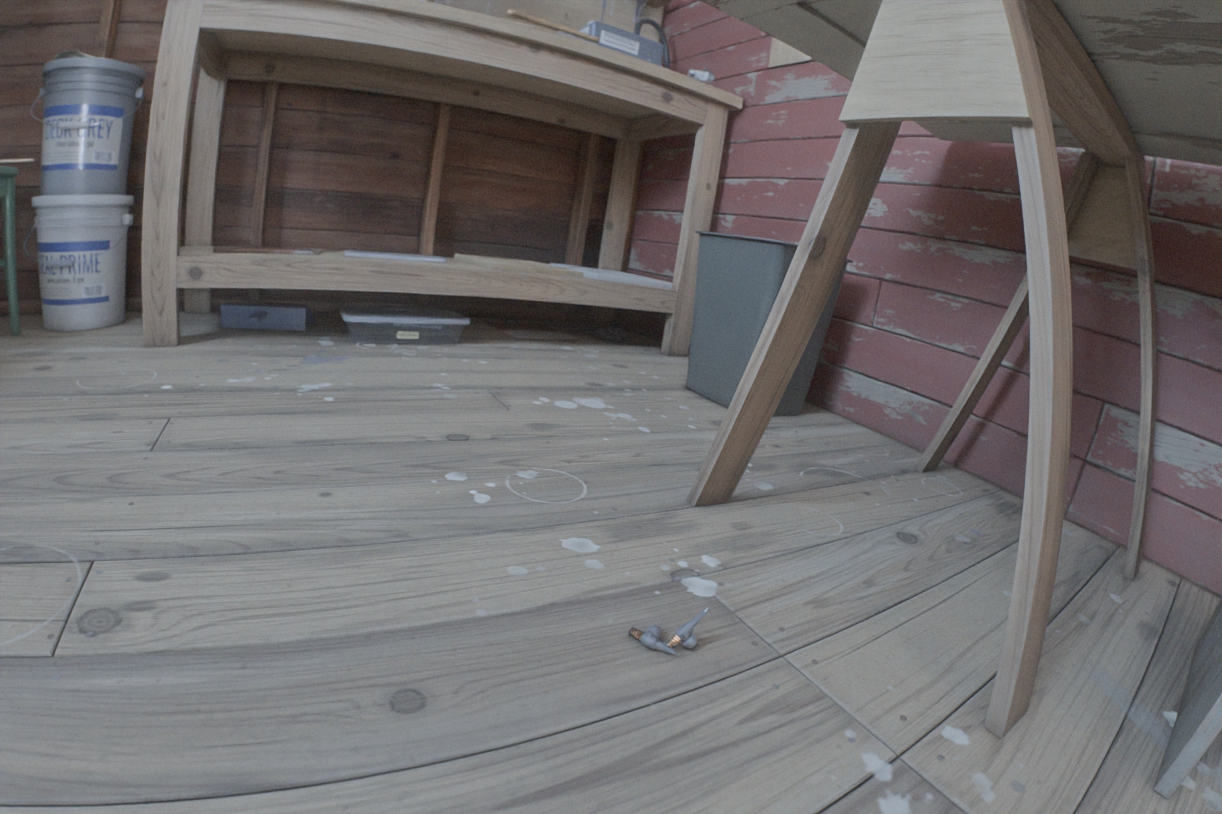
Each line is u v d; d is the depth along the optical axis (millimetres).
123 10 1161
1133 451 788
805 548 693
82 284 1136
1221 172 585
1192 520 682
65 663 291
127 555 431
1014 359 1008
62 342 1046
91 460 575
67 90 931
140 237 1470
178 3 868
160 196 1016
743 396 678
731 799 322
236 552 486
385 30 1132
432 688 383
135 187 1407
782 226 1577
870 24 644
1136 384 781
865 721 400
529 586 535
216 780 259
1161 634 533
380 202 1856
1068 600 609
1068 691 430
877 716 405
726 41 1707
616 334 1989
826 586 605
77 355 967
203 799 246
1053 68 500
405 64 1562
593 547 624
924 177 1157
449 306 2031
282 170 1646
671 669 446
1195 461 681
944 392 1163
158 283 1078
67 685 275
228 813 241
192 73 958
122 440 648
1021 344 992
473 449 848
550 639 463
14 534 396
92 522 459
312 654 387
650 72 1468
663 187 2083
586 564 587
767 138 1596
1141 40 398
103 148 1067
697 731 381
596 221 2291
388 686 375
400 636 431
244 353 1173
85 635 324
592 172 2115
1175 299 701
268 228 1699
